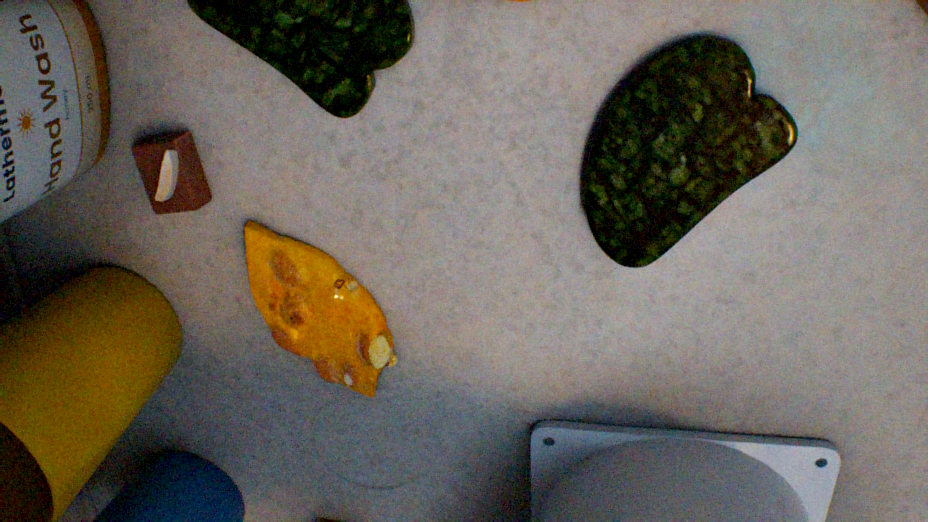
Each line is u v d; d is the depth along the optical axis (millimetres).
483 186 277
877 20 223
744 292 275
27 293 353
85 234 327
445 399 328
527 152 268
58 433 257
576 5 241
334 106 268
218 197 303
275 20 257
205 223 311
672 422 309
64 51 257
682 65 236
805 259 264
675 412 307
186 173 288
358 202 291
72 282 318
